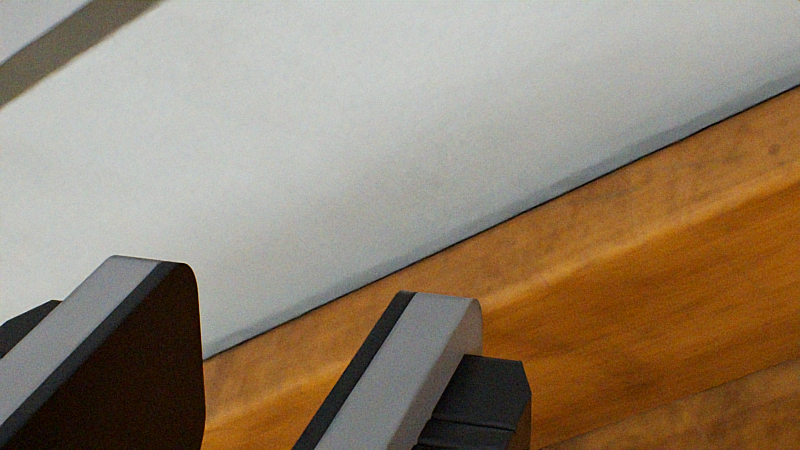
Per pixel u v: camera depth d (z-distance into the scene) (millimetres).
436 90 311
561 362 366
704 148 315
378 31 294
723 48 303
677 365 370
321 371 370
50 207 344
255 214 349
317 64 302
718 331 355
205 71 303
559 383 376
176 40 294
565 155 333
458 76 307
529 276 335
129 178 335
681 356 365
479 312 154
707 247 321
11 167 329
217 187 339
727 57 305
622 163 337
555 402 385
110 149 325
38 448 135
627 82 311
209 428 392
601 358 365
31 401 136
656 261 326
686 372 373
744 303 344
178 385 161
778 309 347
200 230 354
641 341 358
